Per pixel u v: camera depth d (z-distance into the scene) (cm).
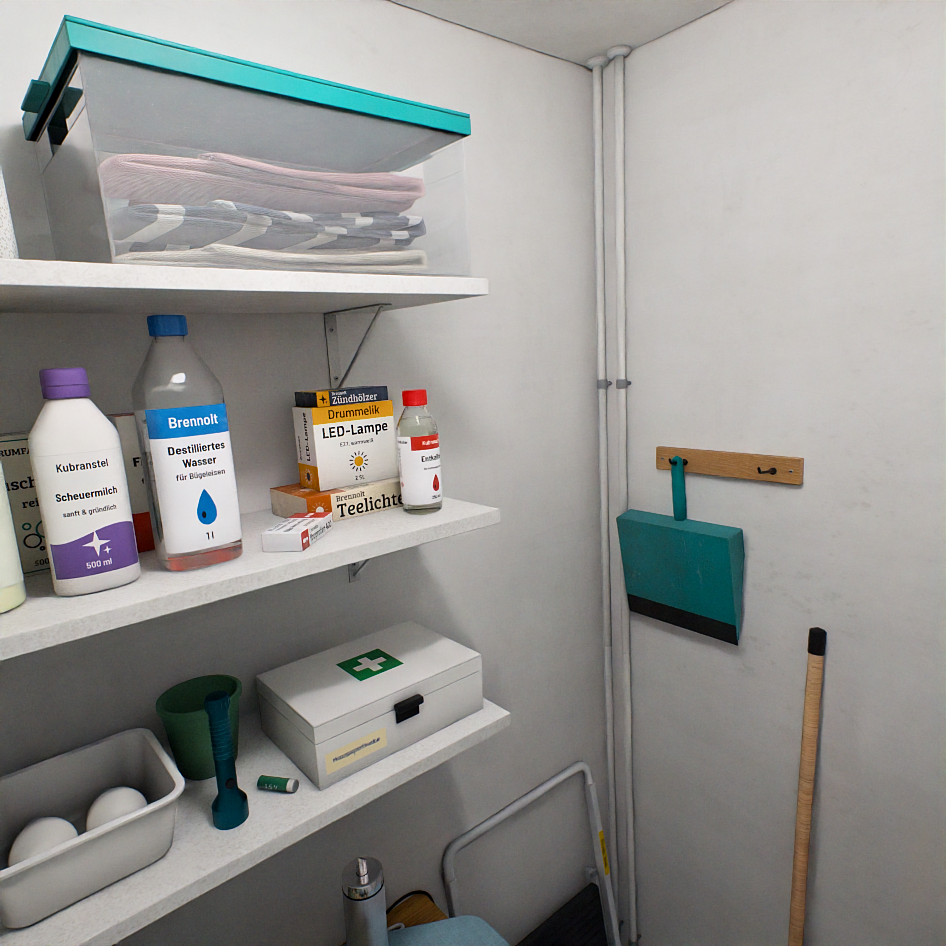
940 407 95.3
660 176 122.8
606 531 142.4
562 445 136.9
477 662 94.5
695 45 114.2
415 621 117.4
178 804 79.8
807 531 112.4
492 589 128.6
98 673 85.9
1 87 73.9
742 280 114.1
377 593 111.6
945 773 102.8
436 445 87.5
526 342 127.3
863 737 111.2
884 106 95.0
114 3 79.6
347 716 81.6
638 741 149.5
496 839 136.8
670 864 148.3
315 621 104.8
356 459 91.4
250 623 98.0
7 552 60.5
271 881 105.0
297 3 93.0
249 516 93.4
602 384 136.4
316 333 99.7
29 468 70.3
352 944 96.5
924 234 93.6
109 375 83.0
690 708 137.0
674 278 123.8
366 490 89.8
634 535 132.6
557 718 145.1
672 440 129.7
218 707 73.0
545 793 142.5
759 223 110.4
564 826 150.6
